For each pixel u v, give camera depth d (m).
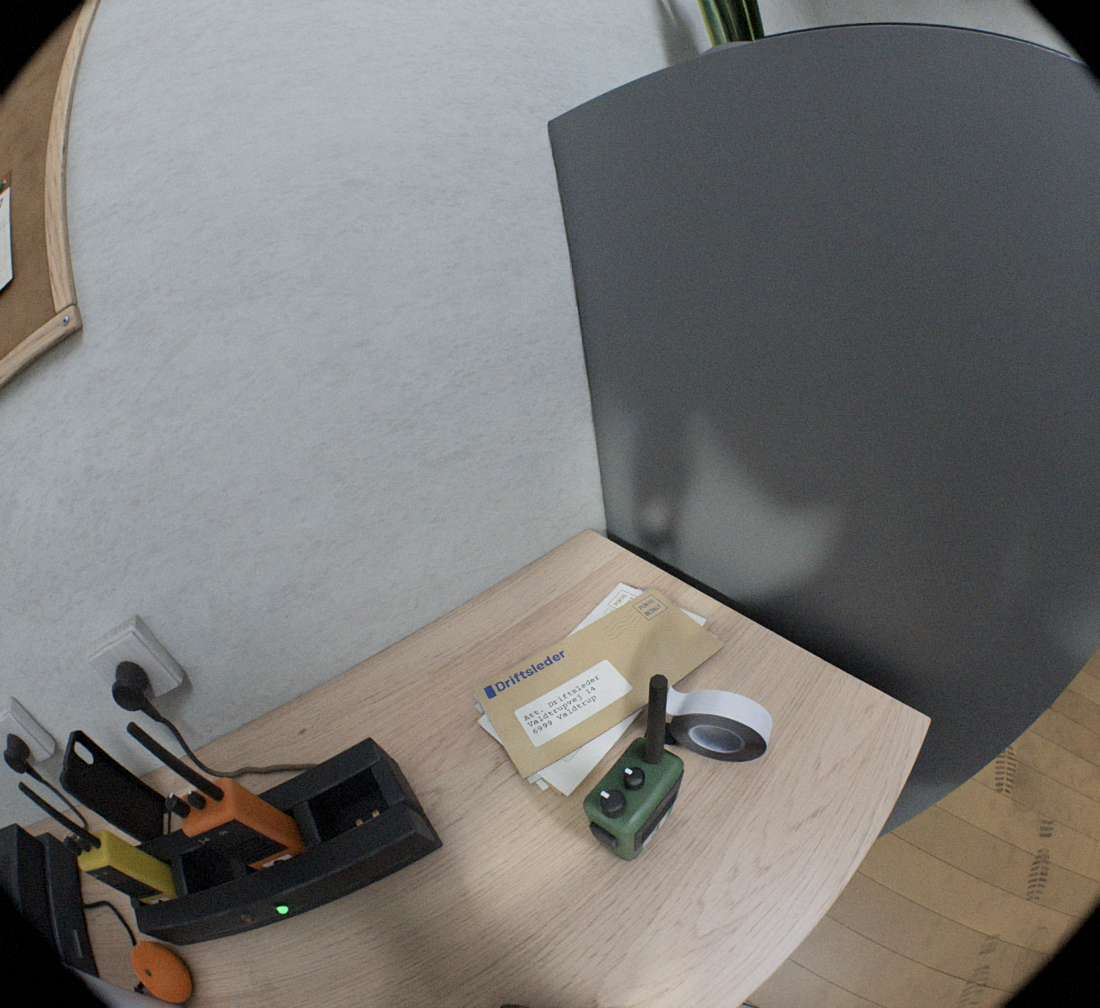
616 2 0.295
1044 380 0.123
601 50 0.328
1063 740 0.390
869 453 0.262
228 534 0.300
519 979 0.141
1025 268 0.106
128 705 0.201
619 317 0.416
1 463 0.118
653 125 0.262
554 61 0.308
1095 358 0.081
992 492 0.181
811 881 0.164
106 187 0.121
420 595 0.457
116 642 0.213
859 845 0.173
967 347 0.166
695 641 0.380
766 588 0.409
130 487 0.226
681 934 0.159
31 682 0.144
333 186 0.257
